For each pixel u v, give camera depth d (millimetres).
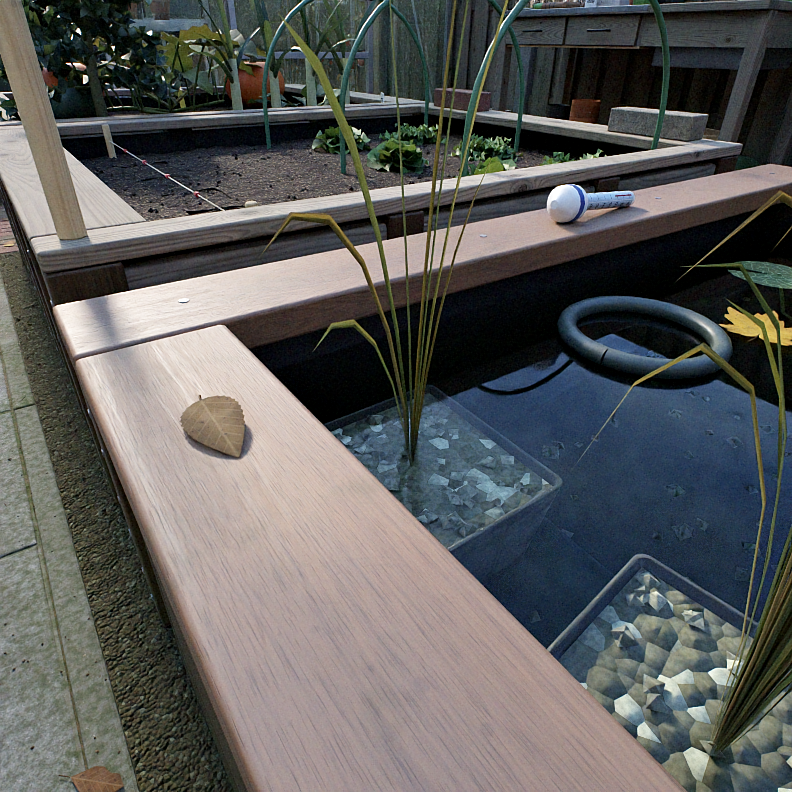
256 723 194
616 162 965
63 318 473
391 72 4832
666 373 568
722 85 2806
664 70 1099
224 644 220
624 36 2464
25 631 828
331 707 199
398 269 584
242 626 226
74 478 1118
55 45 1255
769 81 2613
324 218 341
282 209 670
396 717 197
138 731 711
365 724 195
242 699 201
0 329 1680
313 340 592
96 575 917
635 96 3151
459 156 1394
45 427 1263
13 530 998
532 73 3687
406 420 459
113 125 1336
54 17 1356
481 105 1647
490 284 713
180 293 522
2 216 2736
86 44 1444
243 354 422
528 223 740
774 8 2016
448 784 179
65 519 1022
